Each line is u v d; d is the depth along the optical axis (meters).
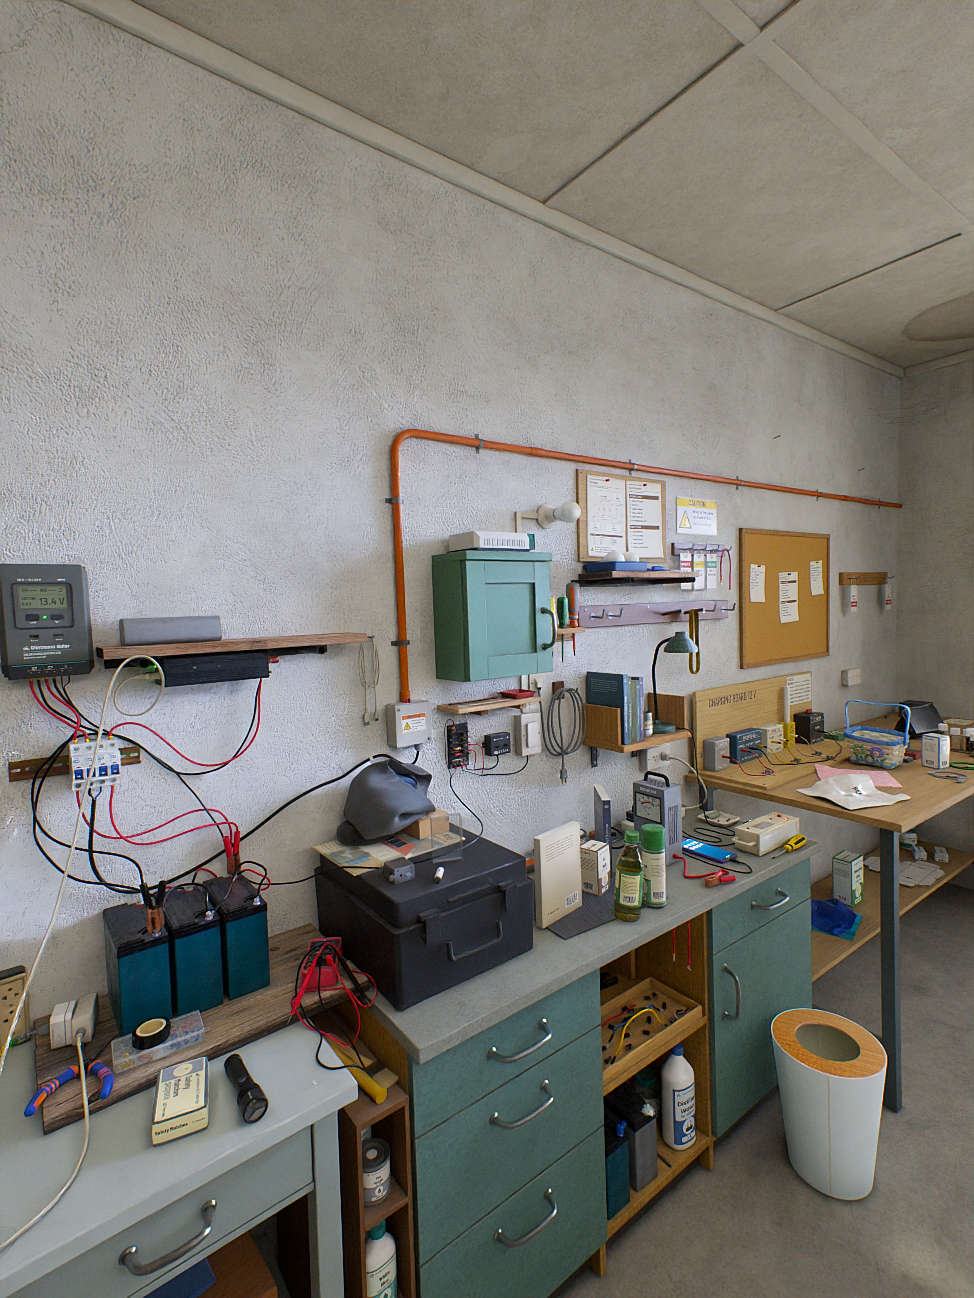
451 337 1.660
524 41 1.301
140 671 1.254
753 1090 1.778
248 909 1.205
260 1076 1.034
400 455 1.581
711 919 1.642
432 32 1.275
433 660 1.659
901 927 2.868
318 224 1.440
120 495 1.224
